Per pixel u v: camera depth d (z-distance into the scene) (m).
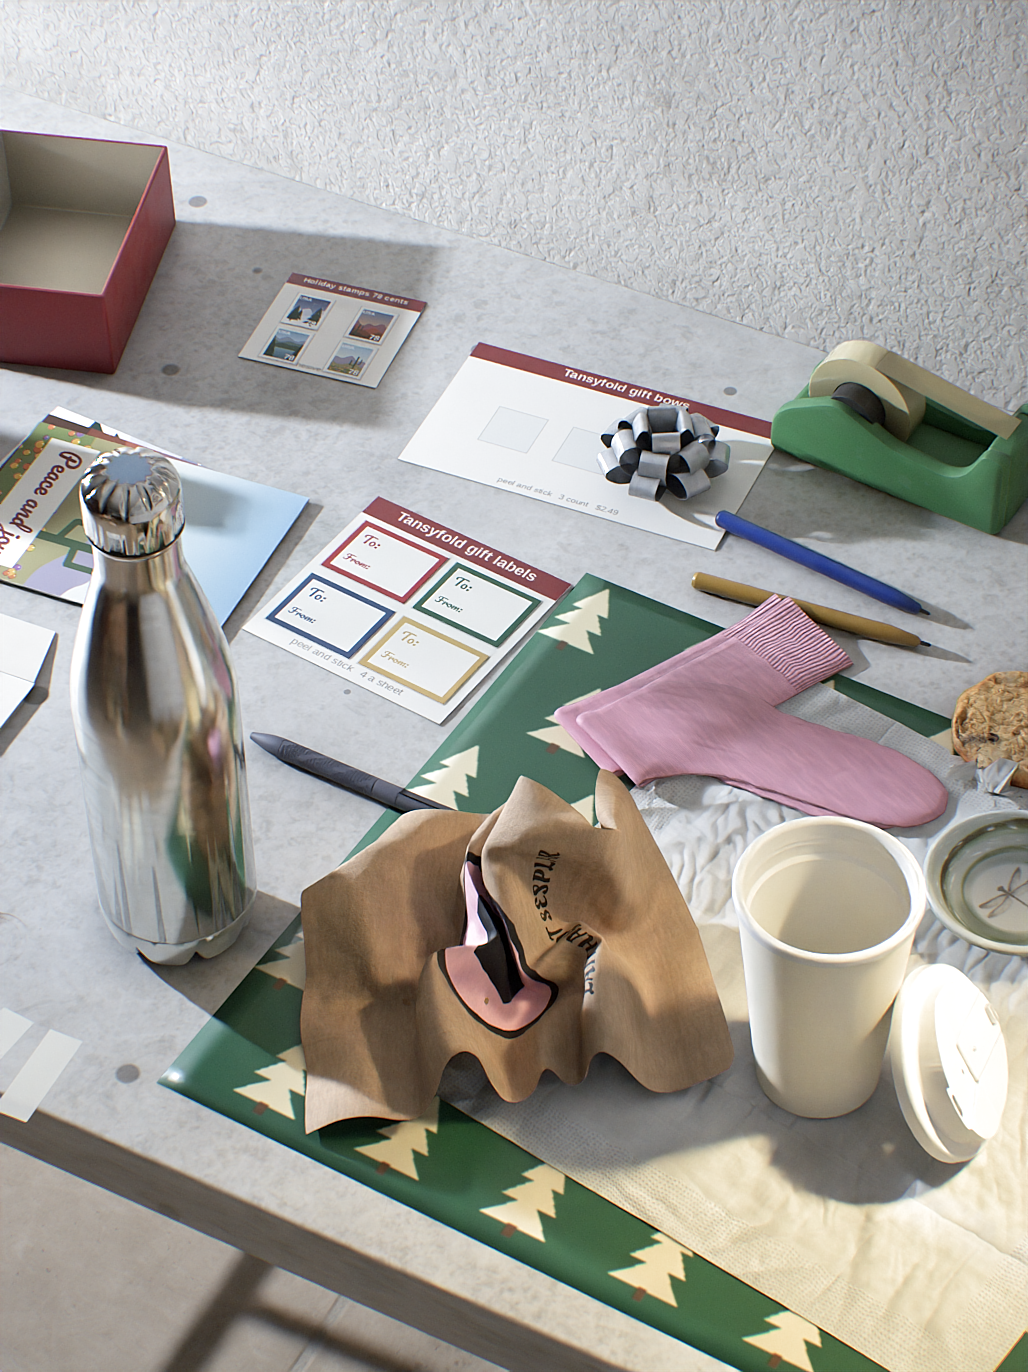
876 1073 1.686
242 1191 1.668
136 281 2.120
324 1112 1.687
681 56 2.035
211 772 1.667
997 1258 1.631
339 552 1.979
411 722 1.886
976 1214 1.649
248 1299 2.514
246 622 1.943
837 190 2.043
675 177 2.098
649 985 1.748
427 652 1.921
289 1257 1.677
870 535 1.984
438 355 2.103
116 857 1.706
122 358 2.106
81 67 2.290
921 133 1.985
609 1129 1.689
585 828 1.713
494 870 1.729
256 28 2.189
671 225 2.125
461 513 2.003
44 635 1.937
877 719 1.880
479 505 2.008
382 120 2.187
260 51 2.201
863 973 1.599
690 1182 1.664
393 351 2.105
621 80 2.070
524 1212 1.656
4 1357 2.483
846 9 1.955
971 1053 1.656
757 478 2.020
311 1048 1.722
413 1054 1.715
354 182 2.235
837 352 1.996
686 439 2.006
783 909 1.671
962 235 2.019
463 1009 1.699
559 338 2.112
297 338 2.114
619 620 1.939
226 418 2.066
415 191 2.214
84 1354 2.484
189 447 2.048
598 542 1.984
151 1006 1.749
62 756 1.873
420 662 1.916
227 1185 1.670
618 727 1.865
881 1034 1.655
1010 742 1.850
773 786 1.840
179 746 1.642
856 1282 1.623
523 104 2.120
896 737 1.870
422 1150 1.683
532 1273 1.631
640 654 1.919
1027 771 1.836
